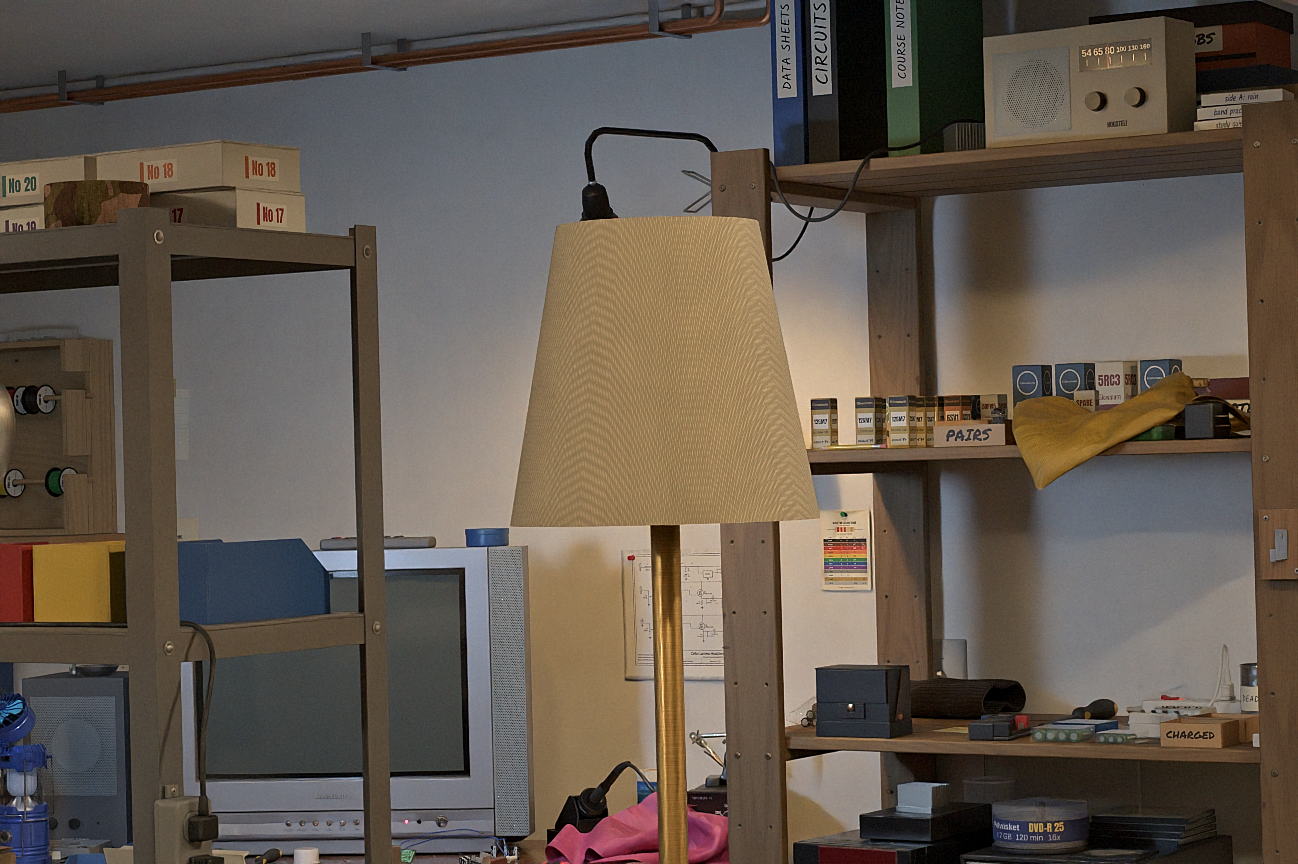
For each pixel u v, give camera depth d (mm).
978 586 4756
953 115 4532
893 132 4439
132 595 2829
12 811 4729
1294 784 3952
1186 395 4151
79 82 5761
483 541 4800
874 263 4806
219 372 5580
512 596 4764
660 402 2167
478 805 4766
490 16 5067
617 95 5111
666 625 2253
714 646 5014
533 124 5203
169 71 5641
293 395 5488
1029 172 4387
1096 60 4158
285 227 3062
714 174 4419
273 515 5514
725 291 2197
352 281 3126
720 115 5003
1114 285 4630
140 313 2822
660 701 2255
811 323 4914
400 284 5357
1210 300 4547
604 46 5124
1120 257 4625
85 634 2864
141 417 2822
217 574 2952
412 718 4790
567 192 5166
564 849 4592
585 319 2197
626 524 2154
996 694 4693
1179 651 4577
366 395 3090
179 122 5629
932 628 4800
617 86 5111
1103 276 4640
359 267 3086
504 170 5236
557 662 5183
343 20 5069
